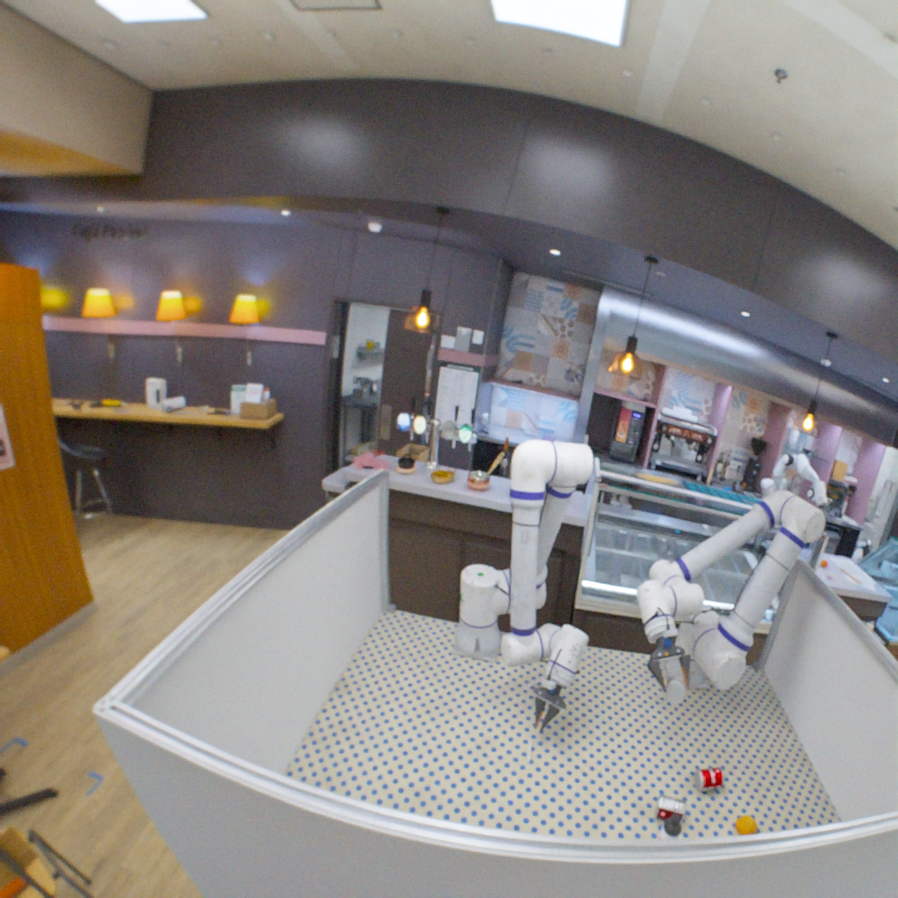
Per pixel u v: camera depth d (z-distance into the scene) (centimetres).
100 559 145.3
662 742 150.1
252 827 35.9
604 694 163.7
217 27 61.9
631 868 51.1
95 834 55.5
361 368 447.0
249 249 204.4
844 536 542.4
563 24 112.9
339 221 219.6
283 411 274.1
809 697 170.3
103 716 23.7
